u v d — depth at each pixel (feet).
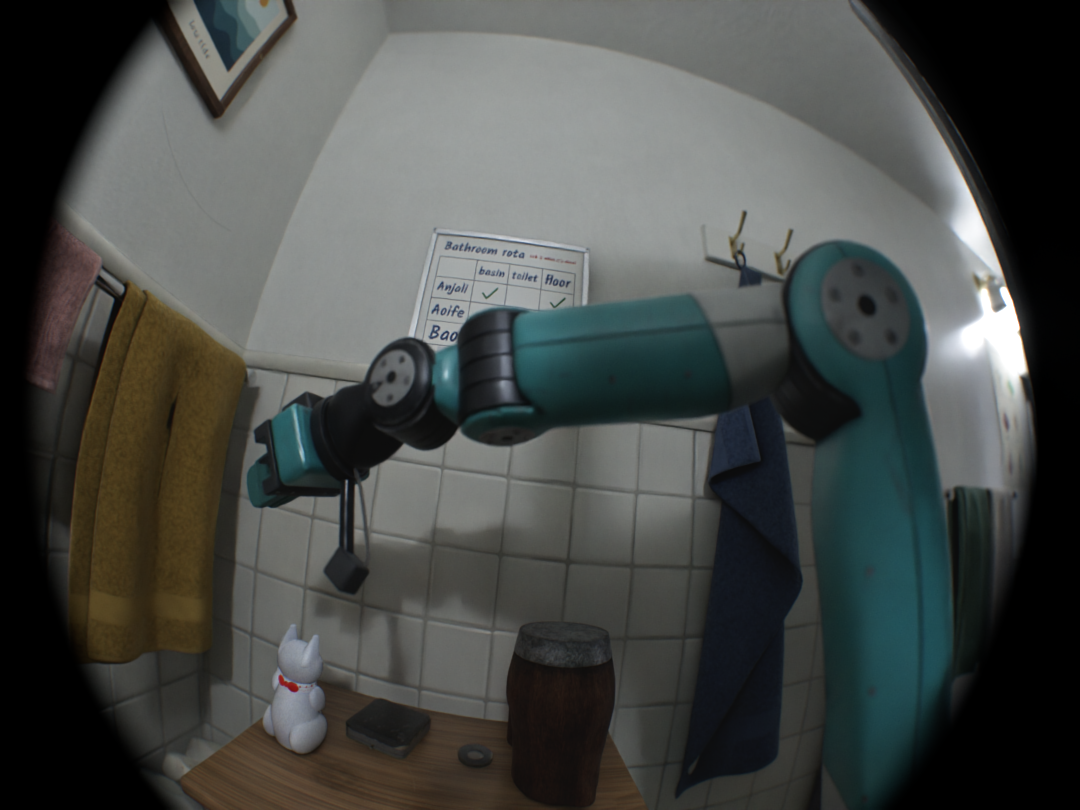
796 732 1.586
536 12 2.605
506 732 1.426
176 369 1.162
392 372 0.835
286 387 1.905
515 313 0.832
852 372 0.461
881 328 0.441
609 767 1.191
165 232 1.150
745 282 2.074
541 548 1.809
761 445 1.752
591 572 1.795
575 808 0.940
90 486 0.720
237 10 1.044
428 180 2.302
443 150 2.379
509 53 2.749
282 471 0.801
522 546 1.806
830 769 0.410
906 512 0.376
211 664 1.471
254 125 1.560
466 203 2.267
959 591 1.549
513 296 2.092
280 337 1.973
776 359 0.561
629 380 0.674
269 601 1.619
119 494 0.832
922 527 0.357
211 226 1.457
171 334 1.090
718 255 2.249
